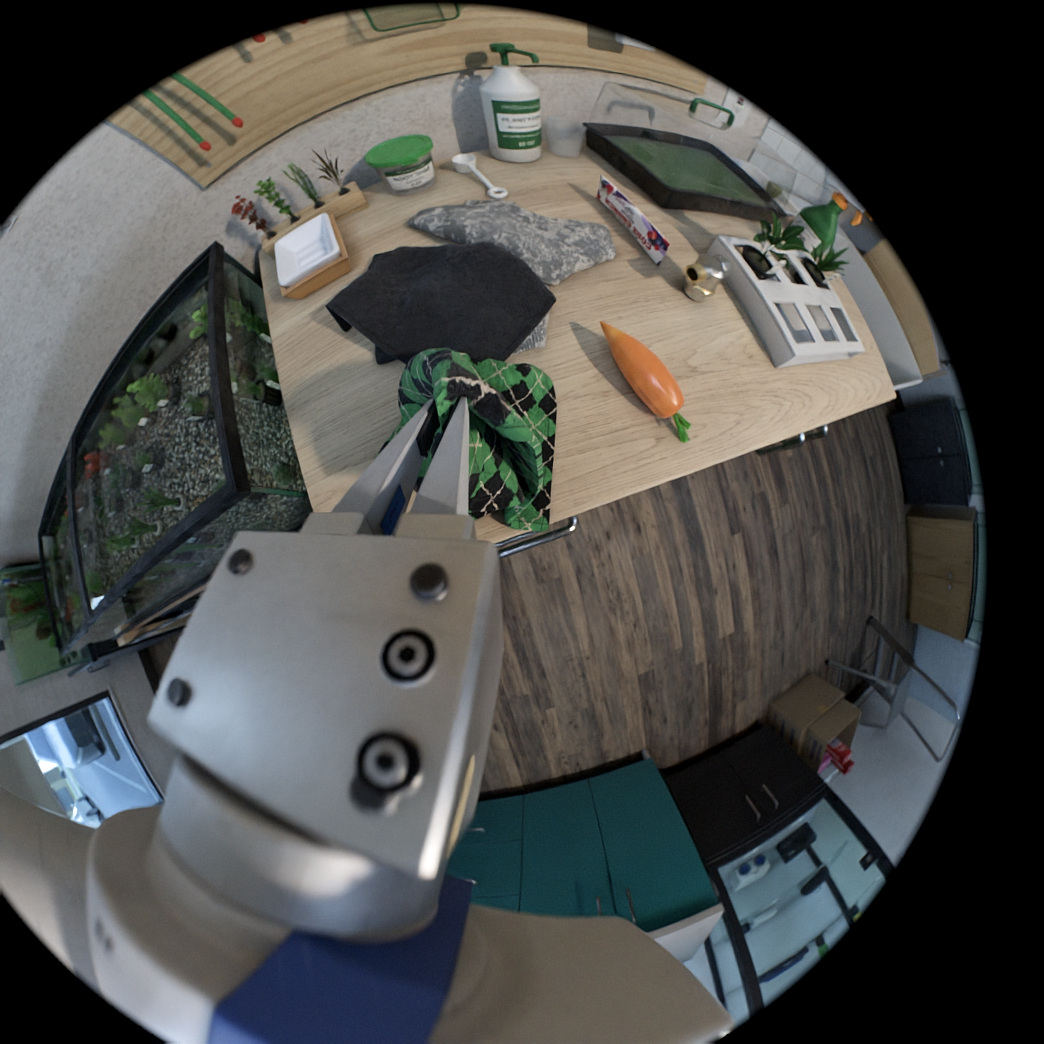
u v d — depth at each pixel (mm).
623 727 1149
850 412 165
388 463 102
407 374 203
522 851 877
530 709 1228
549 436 279
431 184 262
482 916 50
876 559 672
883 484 594
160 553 301
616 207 201
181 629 1371
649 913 405
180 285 284
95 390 338
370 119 152
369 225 289
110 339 303
